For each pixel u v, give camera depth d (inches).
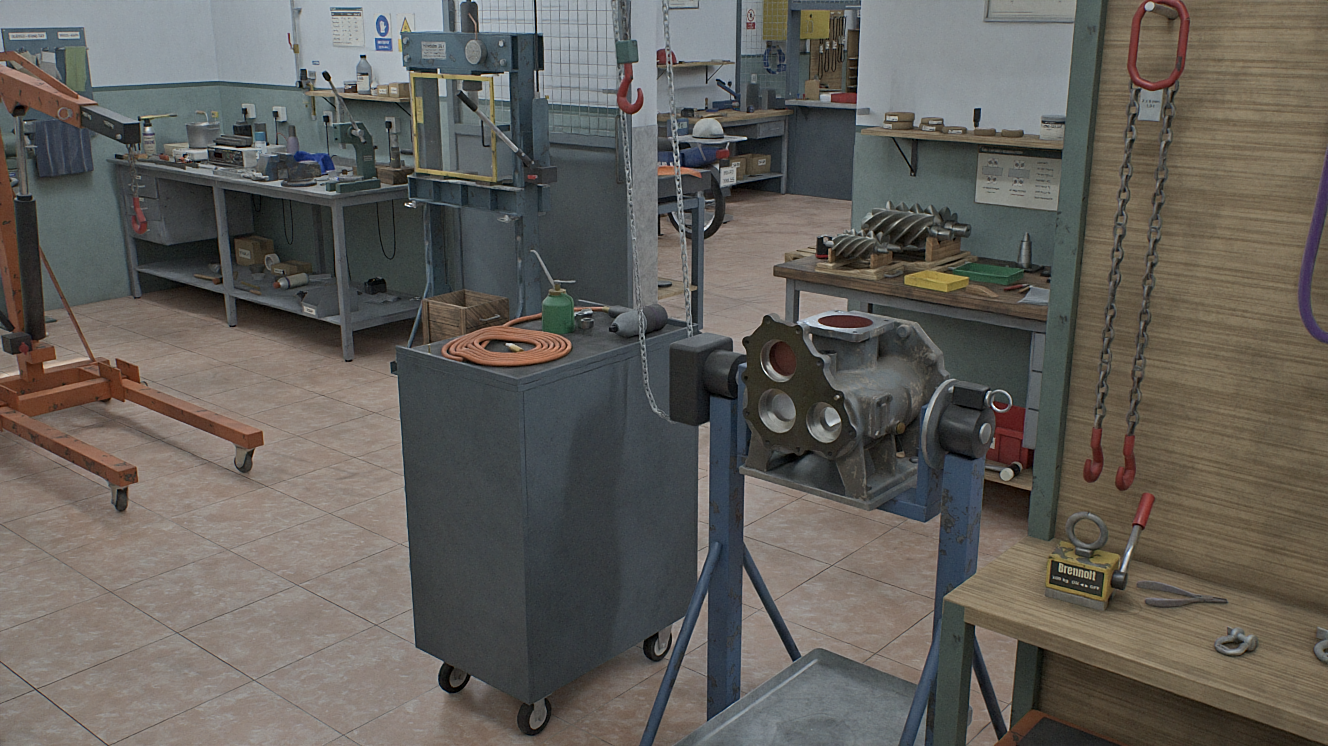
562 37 226.74
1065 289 77.22
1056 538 82.40
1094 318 77.31
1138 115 72.80
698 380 106.30
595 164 228.51
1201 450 74.77
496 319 228.83
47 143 275.81
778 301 295.16
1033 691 85.20
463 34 214.29
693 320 263.96
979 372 187.73
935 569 154.59
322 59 278.03
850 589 149.30
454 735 119.43
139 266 296.65
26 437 186.04
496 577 113.87
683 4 437.11
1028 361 182.07
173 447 197.56
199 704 124.76
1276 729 75.57
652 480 122.90
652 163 228.39
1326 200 65.37
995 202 179.67
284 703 124.93
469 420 111.29
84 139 282.30
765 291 305.53
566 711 123.49
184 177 270.34
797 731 110.84
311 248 297.62
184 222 286.02
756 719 112.71
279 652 134.80
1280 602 73.49
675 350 106.82
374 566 155.51
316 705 124.57
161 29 294.57
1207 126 70.44
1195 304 73.08
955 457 92.83
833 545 161.49
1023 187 176.37
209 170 267.91
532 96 214.07
